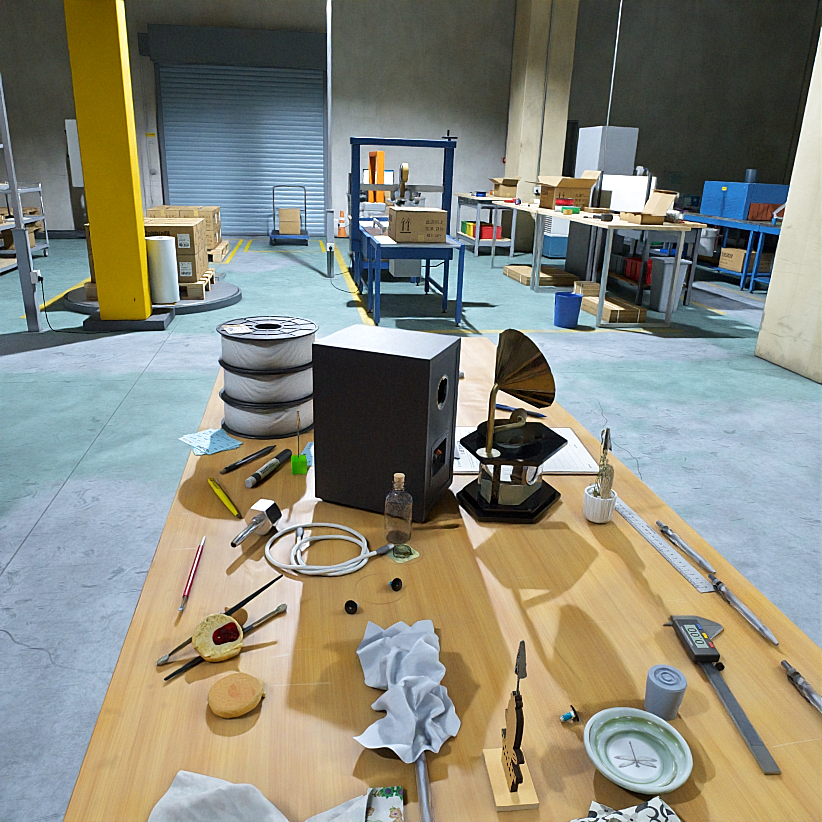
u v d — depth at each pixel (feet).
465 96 37.879
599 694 2.266
